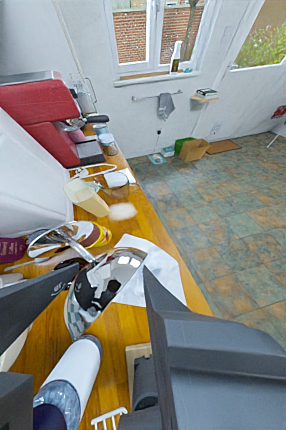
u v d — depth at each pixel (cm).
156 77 104.8
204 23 88.5
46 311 25.1
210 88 126.3
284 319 81.3
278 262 100.4
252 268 99.0
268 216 124.3
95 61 89.0
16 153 23.9
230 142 203.0
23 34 49.3
